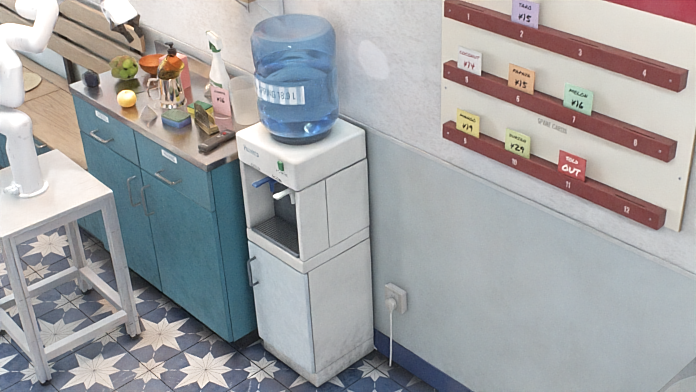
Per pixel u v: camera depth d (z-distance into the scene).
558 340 2.885
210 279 3.499
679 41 2.180
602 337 2.743
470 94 2.740
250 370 3.584
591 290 2.702
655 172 2.371
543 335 2.926
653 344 2.609
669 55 2.214
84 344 3.747
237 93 3.335
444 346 3.327
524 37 2.465
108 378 3.575
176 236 3.571
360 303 3.485
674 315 2.516
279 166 3.041
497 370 3.160
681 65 2.201
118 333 3.797
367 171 3.242
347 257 3.335
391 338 3.470
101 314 3.904
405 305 3.393
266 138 3.130
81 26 4.373
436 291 3.238
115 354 3.690
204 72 3.761
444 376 3.389
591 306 2.727
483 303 3.078
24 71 4.906
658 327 2.572
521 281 2.904
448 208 3.023
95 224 4.229
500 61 2.606
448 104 2.824
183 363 3.631
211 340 3.740
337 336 3.461
